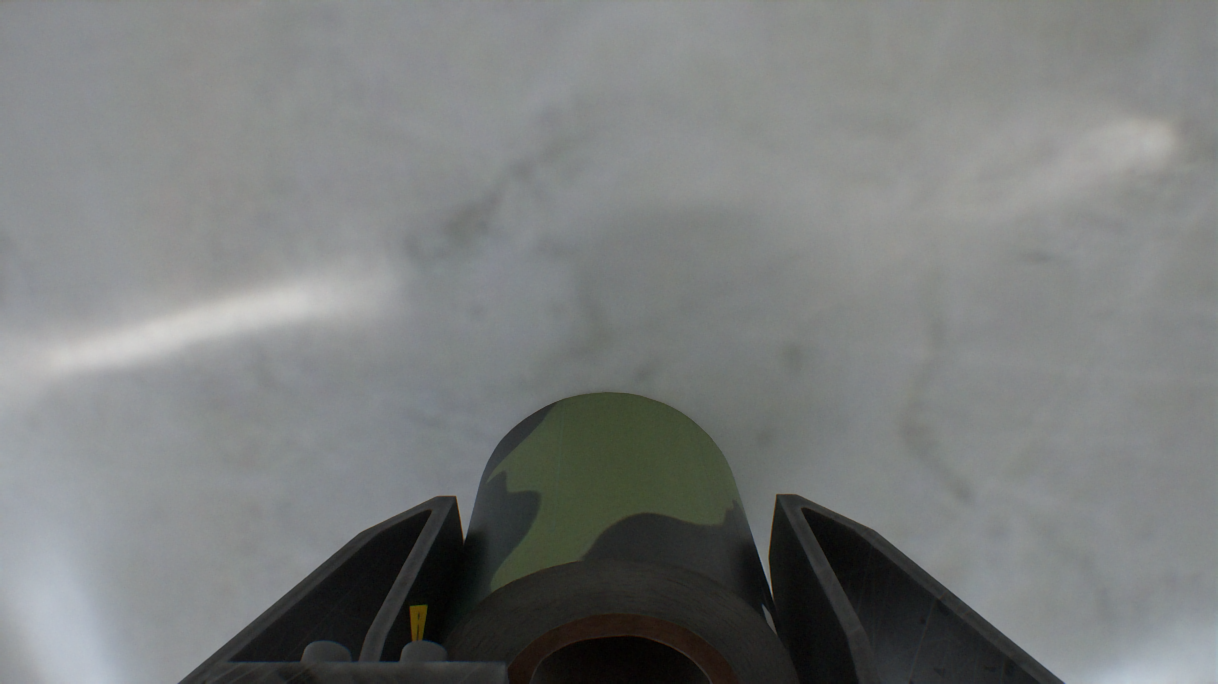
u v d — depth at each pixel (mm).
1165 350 144
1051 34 128
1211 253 139
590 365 145
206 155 133
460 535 130
